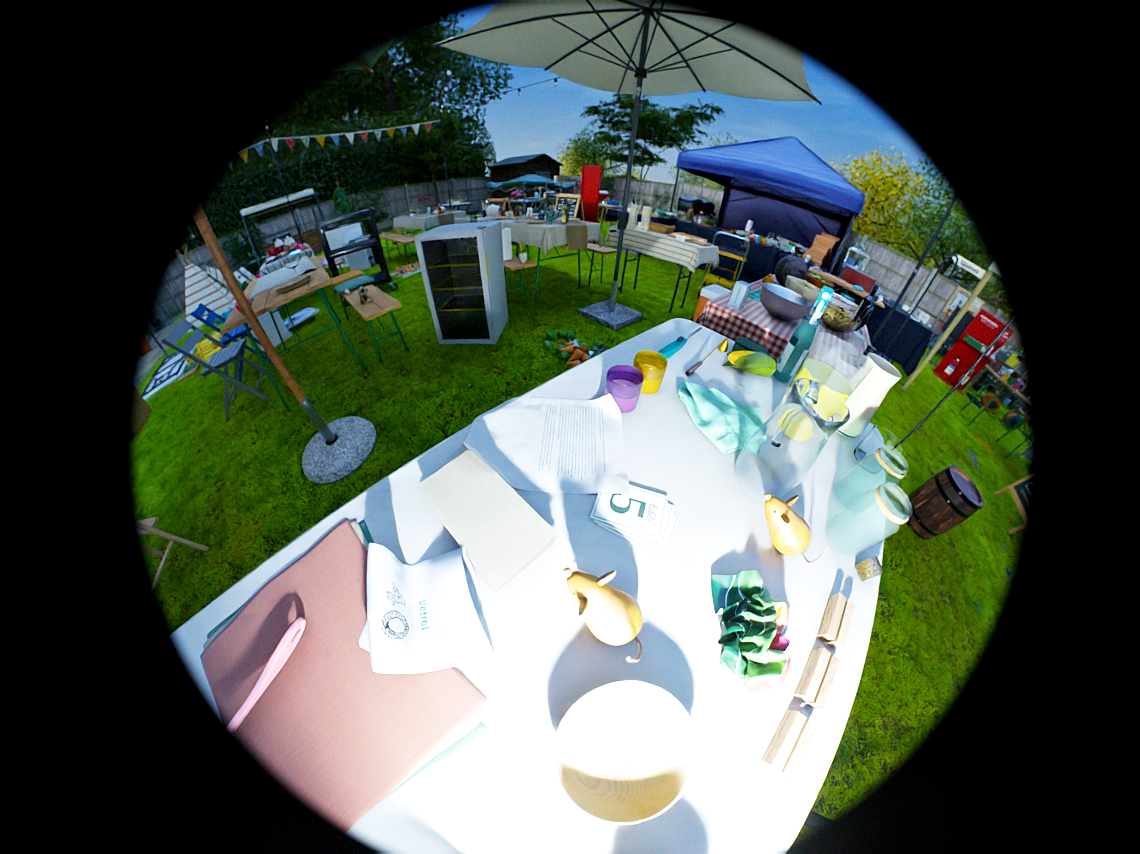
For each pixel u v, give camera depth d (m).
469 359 1.910
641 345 0.730
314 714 0.186
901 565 1.009
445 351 1.979
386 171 6.969
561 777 0.172
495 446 0.471
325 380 1.754
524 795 0.175
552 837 0.148
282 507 1.044
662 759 0.197
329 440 1.236
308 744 0.162
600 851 0.139
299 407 1.532
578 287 3.019
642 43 0.899
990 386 3.411
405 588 0.298
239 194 4.015
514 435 0.490
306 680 0.208
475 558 0.322
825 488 0.449
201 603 0.657
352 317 2.520
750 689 0.233
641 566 0.353
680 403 0.578
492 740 0.210
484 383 1.707
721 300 1.074
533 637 0.289
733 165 3.106
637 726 0.225
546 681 0.257
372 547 0.272
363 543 0.337
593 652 0.282
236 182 3.729
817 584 0.330
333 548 0.323
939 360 3.764
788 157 2.878
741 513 0.411
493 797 0.170
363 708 0.206
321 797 0.129
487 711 0.230
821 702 0.209
